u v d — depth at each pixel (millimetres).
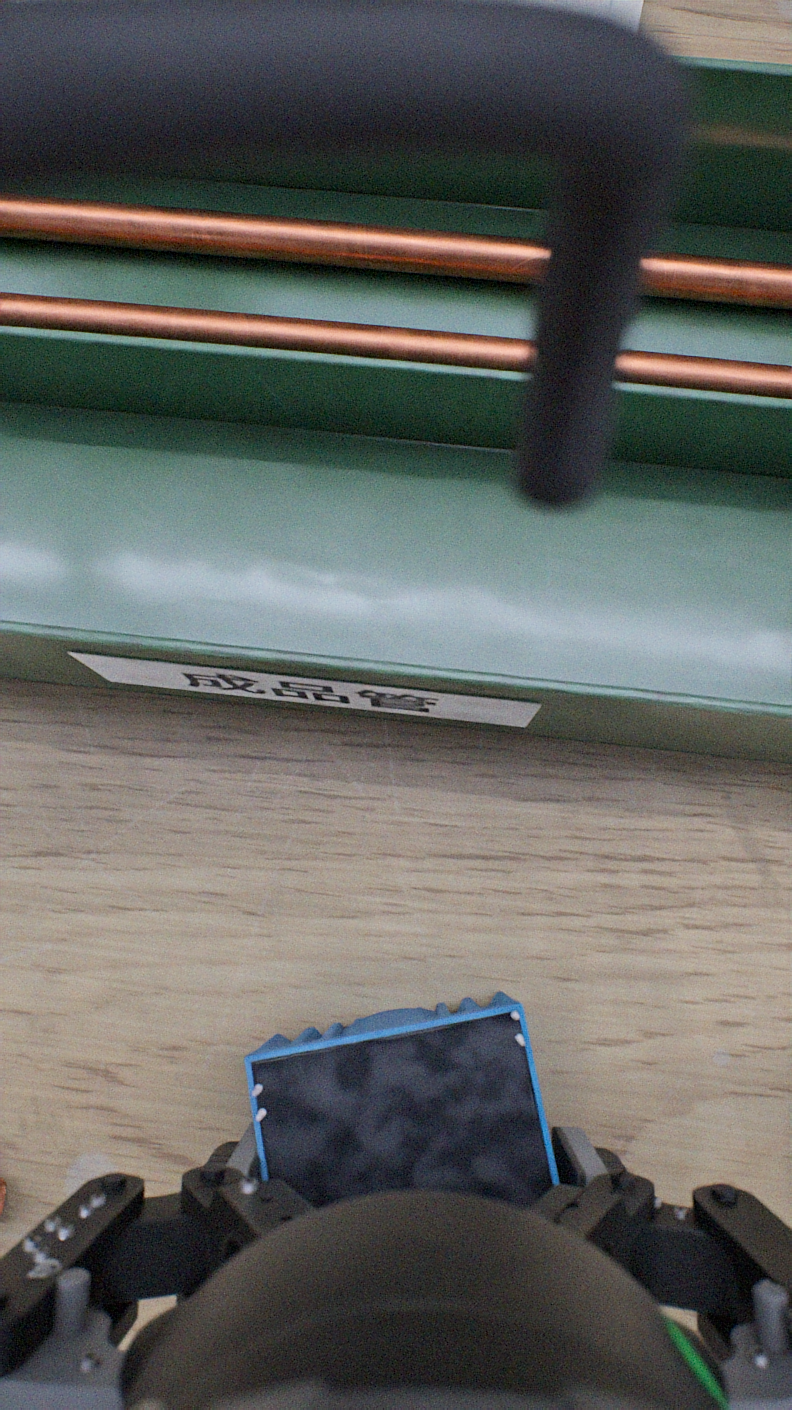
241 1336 86
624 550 266
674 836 251
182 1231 178
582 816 253
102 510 271
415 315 283
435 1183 199
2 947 248
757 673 258
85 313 271
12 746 260
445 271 278
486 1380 72
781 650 259
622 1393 76
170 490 272
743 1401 125
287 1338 82
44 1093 240
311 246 276
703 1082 238
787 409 233
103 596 266
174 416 276
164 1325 130
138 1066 241
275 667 207
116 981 246
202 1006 244
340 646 261
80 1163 236
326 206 292
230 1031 242
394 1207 107
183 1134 237
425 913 248
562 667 259
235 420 274
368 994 244
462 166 277
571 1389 56
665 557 265
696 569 264
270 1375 77
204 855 252
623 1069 239
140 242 281
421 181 285
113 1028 243
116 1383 126
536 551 266
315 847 252
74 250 290
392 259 277
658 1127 236
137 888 251
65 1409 126
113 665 225
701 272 271
